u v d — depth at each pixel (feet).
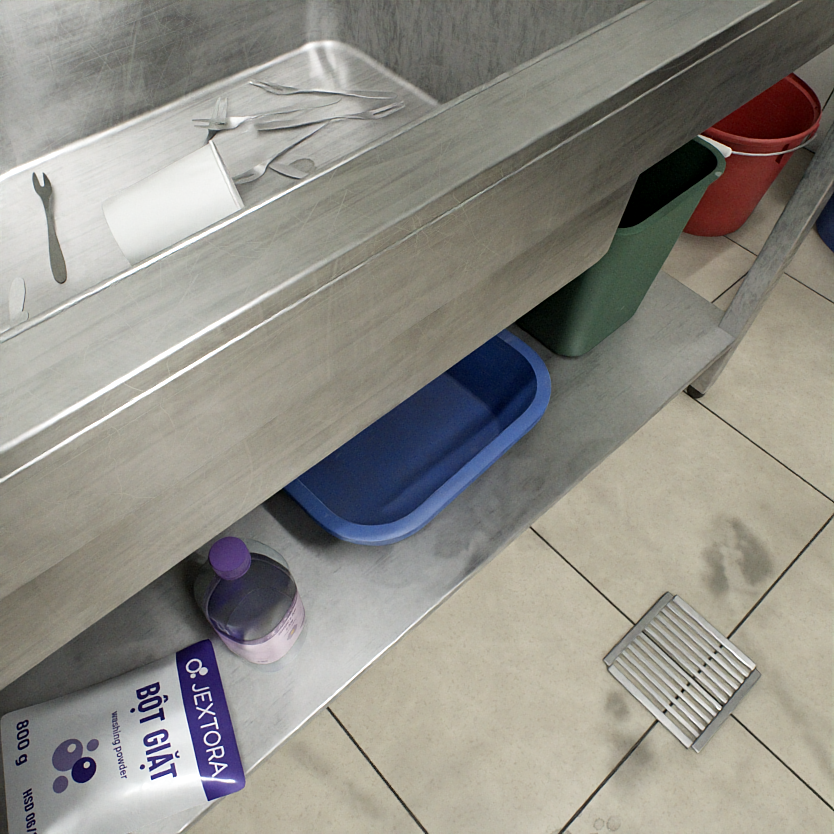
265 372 0.903
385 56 2.311
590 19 1.688
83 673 2.691
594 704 3.221
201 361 0.808
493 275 1.510
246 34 2.244
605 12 1.649
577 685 3.266
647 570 3.586
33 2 1.799
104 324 0.782
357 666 2.726
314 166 2.063
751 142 4.211
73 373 0.744
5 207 1.938
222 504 1.364
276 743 2.569
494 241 1.091
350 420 1.505
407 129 1.001
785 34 1.348
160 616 2.818
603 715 3.196
